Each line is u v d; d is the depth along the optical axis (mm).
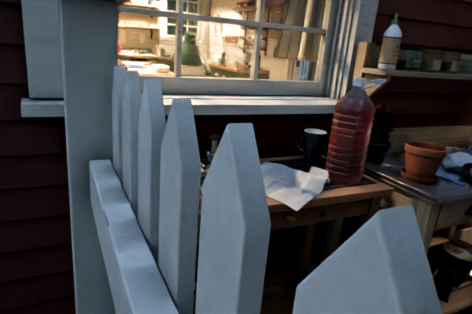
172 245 326
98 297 767
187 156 295
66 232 1167
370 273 116
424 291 112
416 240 116
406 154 1268
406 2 1486
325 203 1064
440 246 1752
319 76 1513
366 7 1383
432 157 1198
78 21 600
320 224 1651
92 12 605
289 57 1622
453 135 1744
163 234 353
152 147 383
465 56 1611
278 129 1402
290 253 1634
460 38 1687
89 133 660
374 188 1160
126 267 369
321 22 1537
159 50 5210
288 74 4045
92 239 723
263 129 1373
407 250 113
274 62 4284
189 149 297
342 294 128
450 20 1620
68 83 621
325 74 1516
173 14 1189
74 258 720
